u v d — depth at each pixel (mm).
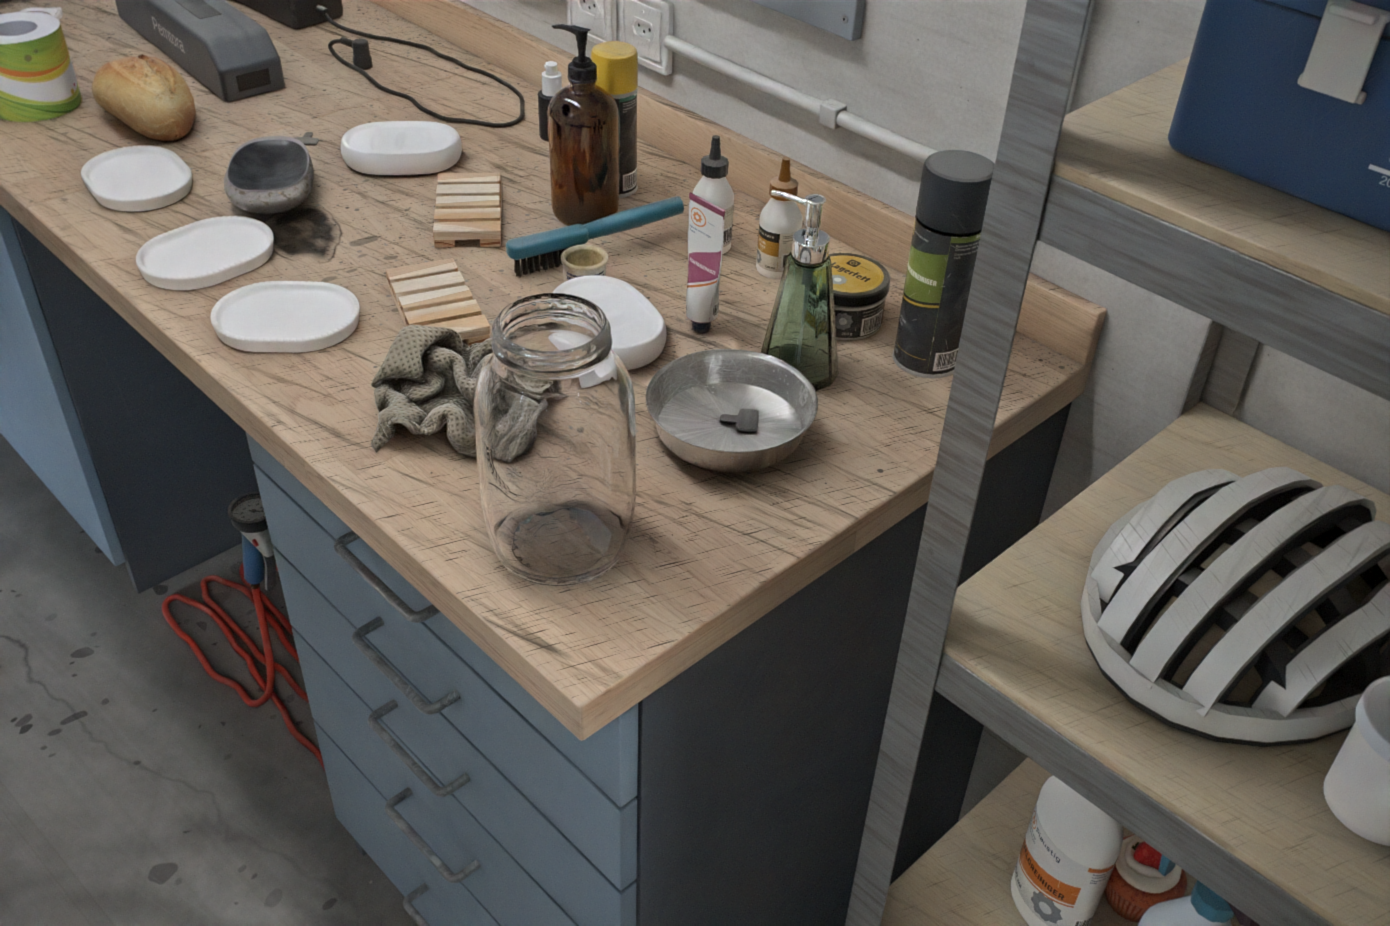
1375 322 605
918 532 1192
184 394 2086
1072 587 987
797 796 1299
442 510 1060
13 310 1904
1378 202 638
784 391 1172
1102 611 937
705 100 1514
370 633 1328
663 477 1103
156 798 1898
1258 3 639
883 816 1084
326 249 1374
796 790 1289
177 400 2083
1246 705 873
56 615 2171
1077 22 648
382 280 1331
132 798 1896
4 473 2446
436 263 1322
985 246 750
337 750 1617
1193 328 1169
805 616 1111
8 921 1739
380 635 1307
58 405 1954
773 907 1406
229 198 1397
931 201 1126
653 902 1178
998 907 1223
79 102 1623
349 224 1418
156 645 2127
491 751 1214
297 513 1337
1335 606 878
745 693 1102
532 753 1140
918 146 1293
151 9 1722
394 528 1041
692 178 1530
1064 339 1257
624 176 1472
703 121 1512
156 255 1338
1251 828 823
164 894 1778
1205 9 662
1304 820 829
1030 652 934
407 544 1028
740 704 1106
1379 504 1077
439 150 1495
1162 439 1135
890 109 1318
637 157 1567
